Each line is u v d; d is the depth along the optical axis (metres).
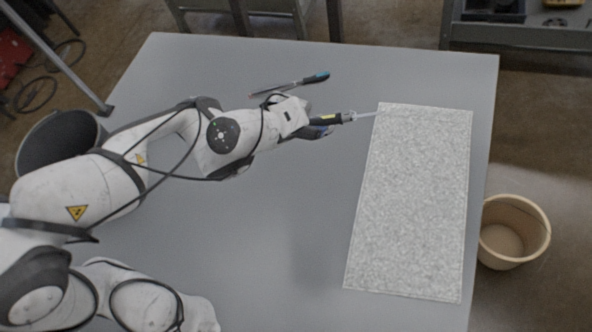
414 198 1.185
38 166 1.314
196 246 1.257
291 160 1.349
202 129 0.775
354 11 2.802
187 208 1.337
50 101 2.997
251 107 1.509
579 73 2.171
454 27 2.043
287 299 1.114
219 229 1.271
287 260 1.172
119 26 3.313
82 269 0.730
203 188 1.365
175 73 1.699
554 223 1.798
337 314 1.066
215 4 2.659
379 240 1.142
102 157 0.607
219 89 1.593
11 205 0.535
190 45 1.774
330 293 1.098
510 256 1.749
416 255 1.099
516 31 1.950
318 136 0.901
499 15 1.981
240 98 1.544
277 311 1.103
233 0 1.993
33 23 2.957
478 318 1.667
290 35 2.810
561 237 1.761
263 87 1.549
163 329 0.806
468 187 1.172
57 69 3.189
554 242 1.756
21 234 0.534
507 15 1.969
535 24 2.103
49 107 2.963
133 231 1.334
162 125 0.680
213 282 1.184
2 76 3.138
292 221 1.233
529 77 2.225
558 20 2.025
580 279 1.659
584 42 1.884
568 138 1.992
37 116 2.939
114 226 1.361
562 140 1.993
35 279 0.511
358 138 1.339
